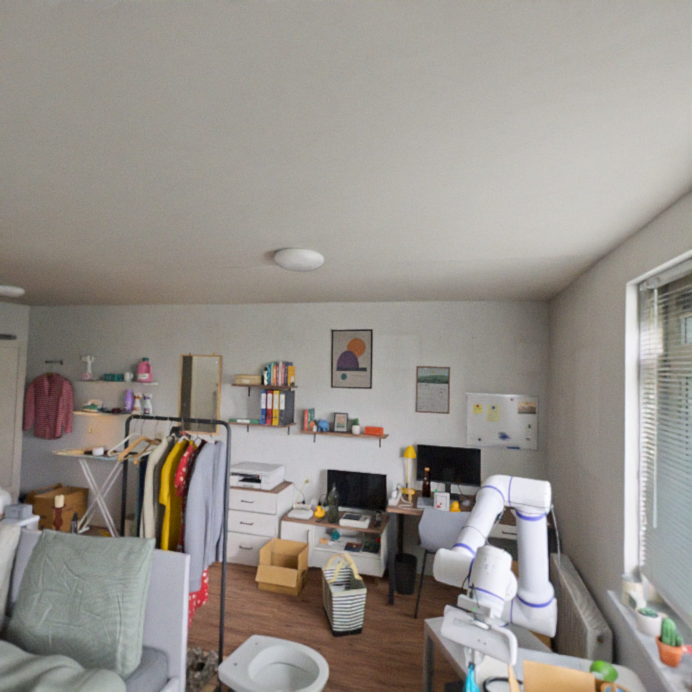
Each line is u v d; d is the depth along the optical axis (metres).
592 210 1.626
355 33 0.796
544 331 3.658
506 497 1.824
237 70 0.905
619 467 2.002
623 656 1.913
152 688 1.777
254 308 4.362
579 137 1.125
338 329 4.125
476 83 0.925
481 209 1.647
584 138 1.129
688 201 1.435
